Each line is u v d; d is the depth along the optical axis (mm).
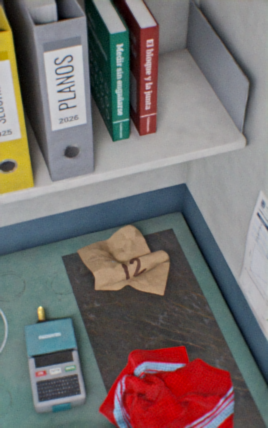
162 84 1433
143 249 1798
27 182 1234
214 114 1372
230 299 1701
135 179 1768
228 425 1484
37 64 1072
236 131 1340
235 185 1493
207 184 1668
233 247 1596
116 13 1190
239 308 1652
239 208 1502
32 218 1752
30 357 1572
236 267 1608
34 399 1504
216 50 1351
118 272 1715
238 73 1277
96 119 1364
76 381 1528
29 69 1173
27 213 1734
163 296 1721
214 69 1385
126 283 1724
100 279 1709
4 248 1798
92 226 1844
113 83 1220
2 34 1009
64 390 1514
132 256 1789
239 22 1278
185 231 1857
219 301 1712
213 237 1715
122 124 1296
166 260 1751
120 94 1243
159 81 1440
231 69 1303
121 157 1295
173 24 1464
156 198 1843
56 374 1540
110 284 1719
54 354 1572
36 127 1276
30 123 1350
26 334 1600
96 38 1246
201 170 1686
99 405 1535
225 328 1662
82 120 1172
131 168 1283
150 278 1746
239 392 1552
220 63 1348
